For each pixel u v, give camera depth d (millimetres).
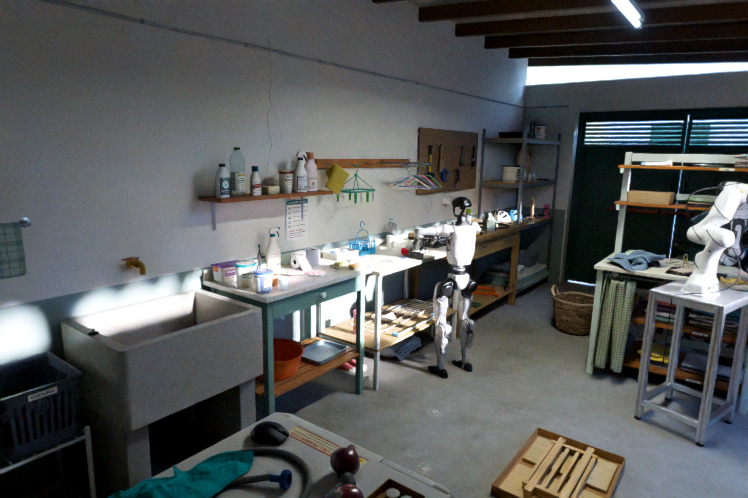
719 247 2809
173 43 2536
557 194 6279
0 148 2014
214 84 2754
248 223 3067
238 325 2370
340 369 3694
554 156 6237
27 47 2043
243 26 2856
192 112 2669
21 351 2167
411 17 4155
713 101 5185
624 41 4479
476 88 5253
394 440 2838
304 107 3317
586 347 4271
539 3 3626
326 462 1252
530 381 3610
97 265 2377
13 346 2141
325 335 3647
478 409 3200
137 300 2559
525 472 2541
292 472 1211
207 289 2890
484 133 5478
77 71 2201
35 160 2117
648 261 3481
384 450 2741
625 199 3933
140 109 2445
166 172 2595
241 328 2387
